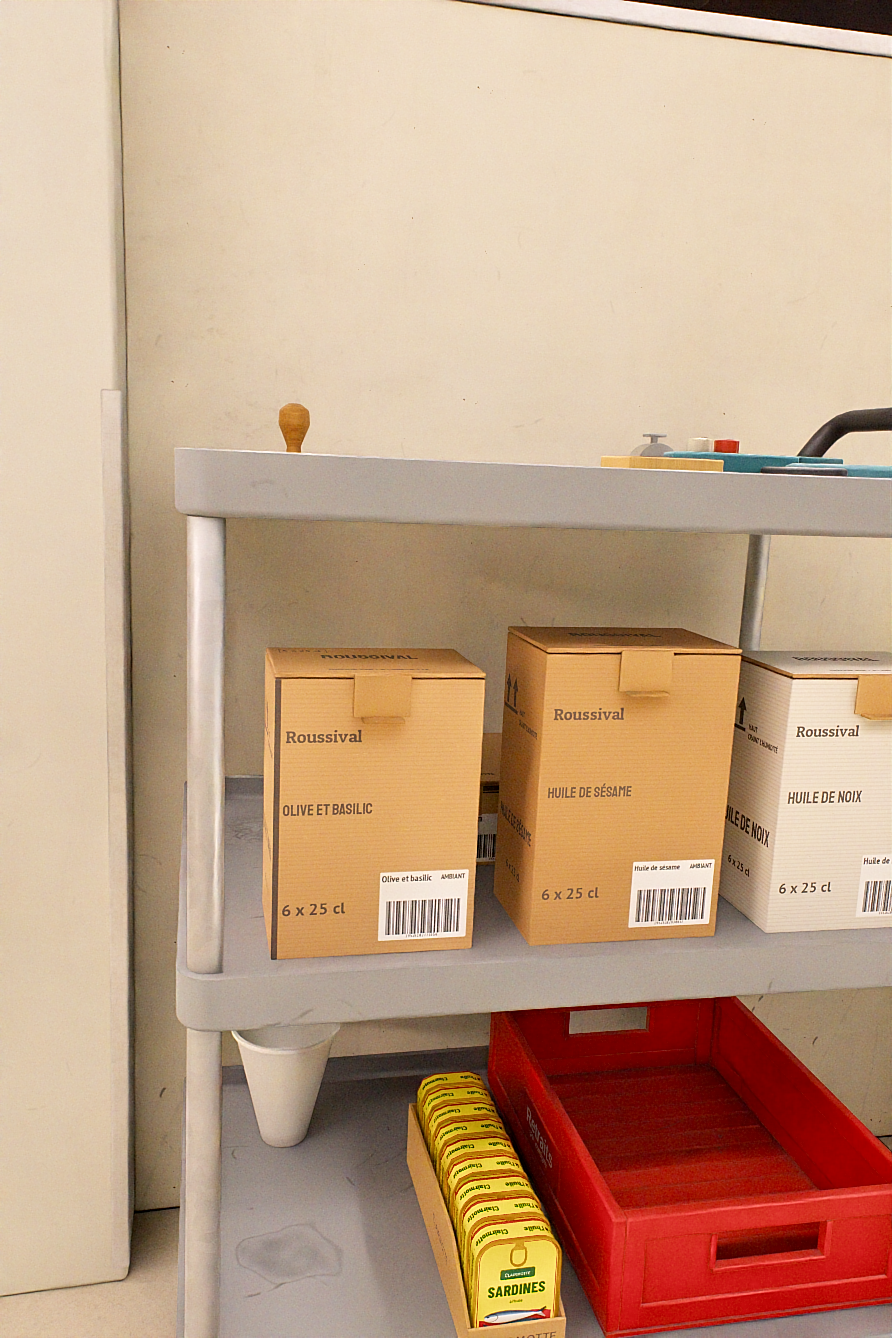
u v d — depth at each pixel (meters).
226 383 1.214
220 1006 0.763
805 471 0.900
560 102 1.232
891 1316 1.006
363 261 1.220
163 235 1.171
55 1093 1.210
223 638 0.729
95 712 1.137
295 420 1.087
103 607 1.118
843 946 0.866
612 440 1.323
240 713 1.291
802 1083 1.175
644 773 0.880
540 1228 0.938
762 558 1.296
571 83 1.231
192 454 0.690
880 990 1.569
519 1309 0.936
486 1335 0.925
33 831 1.148
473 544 1.311
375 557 1.289
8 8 0.999
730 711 0.886
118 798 1.158
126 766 1.154
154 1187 1.387
